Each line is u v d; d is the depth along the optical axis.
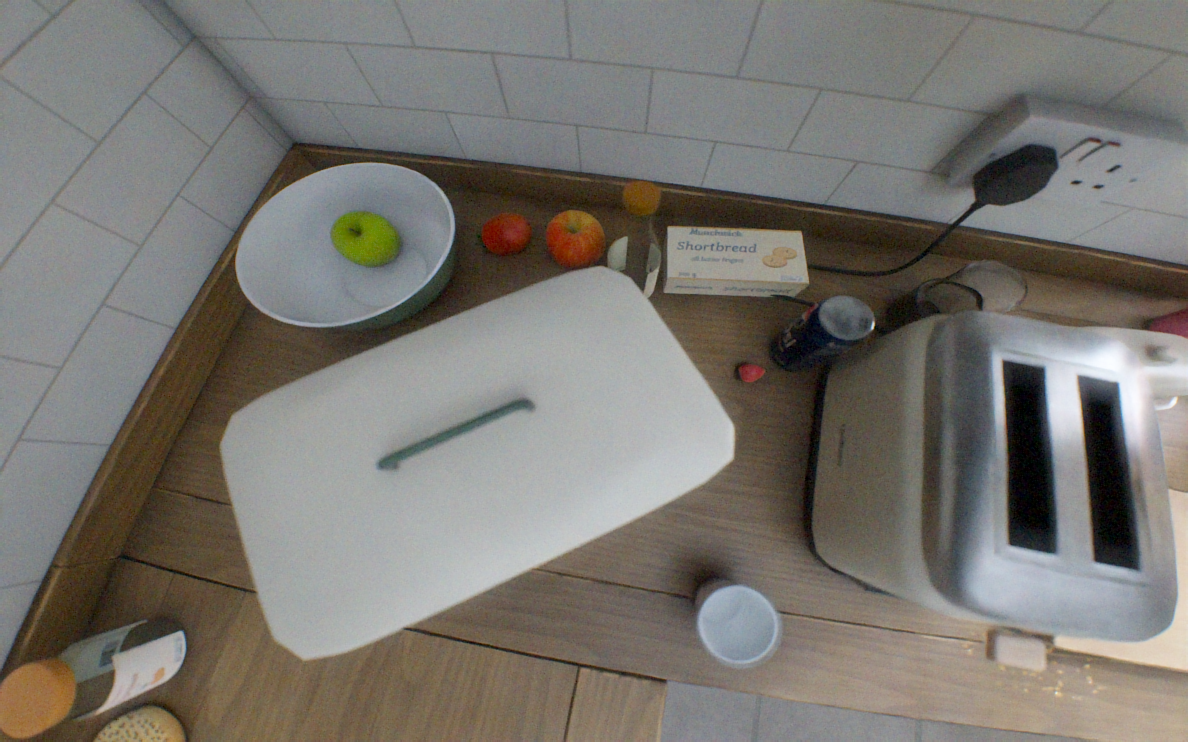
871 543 0.304
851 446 0.364
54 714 0.269
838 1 0.277
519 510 0.254
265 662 0.374
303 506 0.255
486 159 0.508
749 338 0.489
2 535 0.314
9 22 0.258
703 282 0.474
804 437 0.448
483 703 0.365
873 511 0.310
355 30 0.357
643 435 0.270
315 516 0.253
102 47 0.315
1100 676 0.365
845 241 0.536
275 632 0.241
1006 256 0.502
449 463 0.264
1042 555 0.233
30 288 0.309
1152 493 0.246
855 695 0.365
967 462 0.255
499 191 0.555
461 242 0.537
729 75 0.348
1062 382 0.270
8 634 0.323
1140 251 0.455
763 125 0.393
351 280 0.509
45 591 0.344
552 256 0.496
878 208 0.476
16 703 0.270
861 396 0.370
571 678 0.372
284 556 0.245
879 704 0.362
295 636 0.238
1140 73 0.277
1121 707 0.355
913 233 0.494
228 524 0.418
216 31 0.373
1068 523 0.239
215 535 0.414
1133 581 0.227
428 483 0.260
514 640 0.383
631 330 0.297
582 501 0.258
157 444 0.427
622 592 0.397
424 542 0.248
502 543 0.251
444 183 0.556
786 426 0.452
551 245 0.476
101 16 0.308
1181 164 0.338
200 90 0.401
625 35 0.329
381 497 0.257
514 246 0.486
